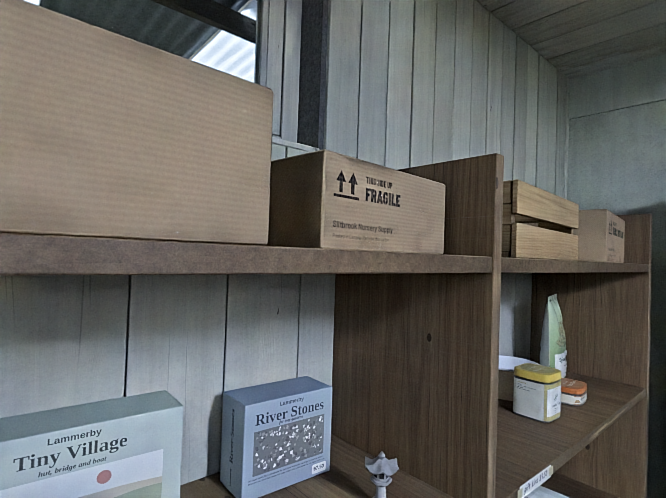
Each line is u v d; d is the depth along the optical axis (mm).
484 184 566
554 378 874
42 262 223
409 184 514
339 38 836
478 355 563
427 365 624
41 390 480
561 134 1630
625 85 1536
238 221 318
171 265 269
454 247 597
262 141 332
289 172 444
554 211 754
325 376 771
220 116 307
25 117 228
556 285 1312
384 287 693
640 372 1142
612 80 1568
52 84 236
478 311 566
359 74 881
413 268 439
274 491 581
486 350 555
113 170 258
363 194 450
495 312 555
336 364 774
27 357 471
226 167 311
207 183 301
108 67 256
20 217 227
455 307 592
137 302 549
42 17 233
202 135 298
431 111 1049
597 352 1221
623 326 1176
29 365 472
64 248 229
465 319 580
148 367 559
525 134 1413
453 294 595
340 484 604
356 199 442
